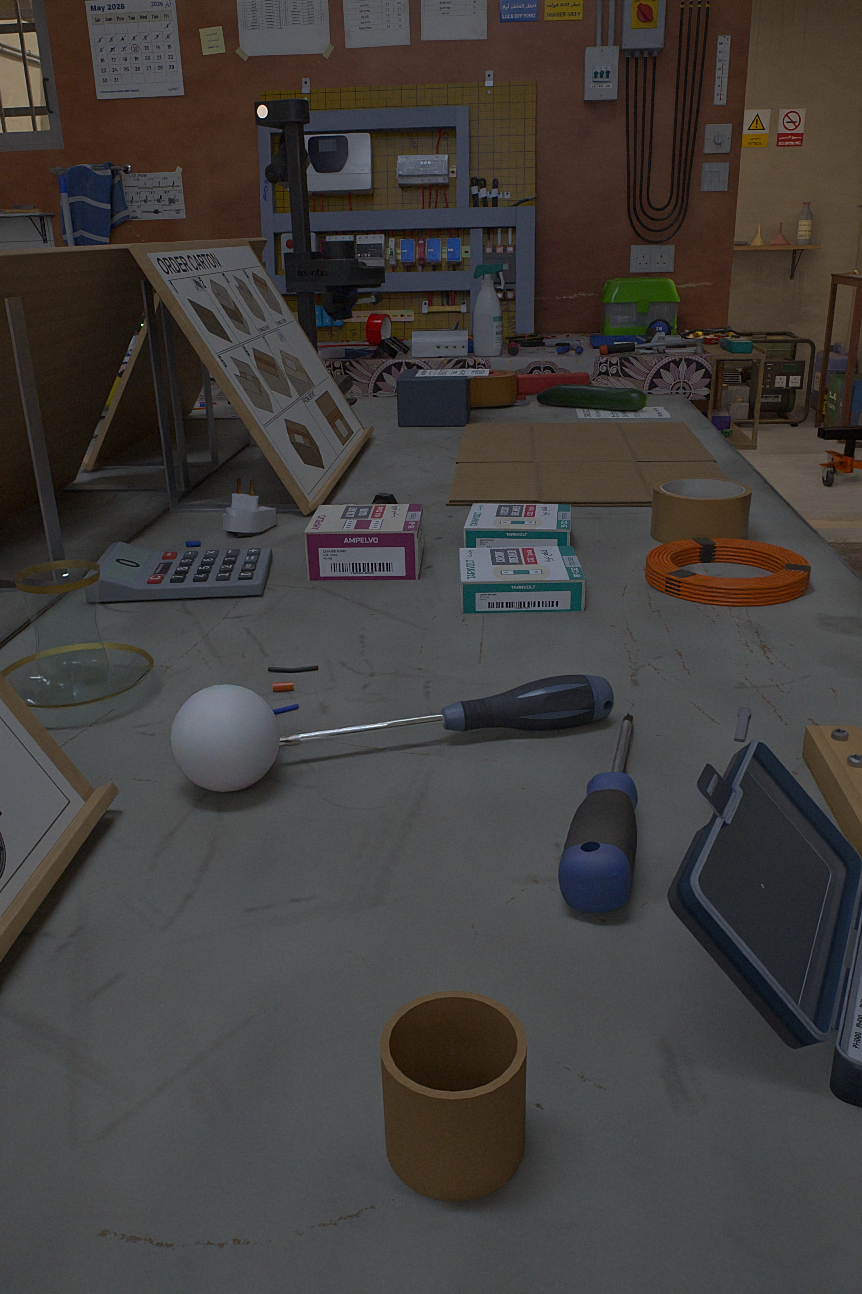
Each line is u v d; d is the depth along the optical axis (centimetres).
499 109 323.6
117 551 91.7
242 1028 39.7
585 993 41.1
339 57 323.7
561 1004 40.5
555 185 333.8
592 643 75.4
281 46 323.5
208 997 41.4
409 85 324.2
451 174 328.9
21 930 43.6
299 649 75.6
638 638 76.0
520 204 329.3
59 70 331.2
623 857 44.9
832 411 564.6
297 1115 35.7
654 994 40.9
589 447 137.6
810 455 513.2
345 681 70.1
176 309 102.3
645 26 307.0
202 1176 33.4
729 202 331.7
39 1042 39.2
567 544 94.3
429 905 46.7
